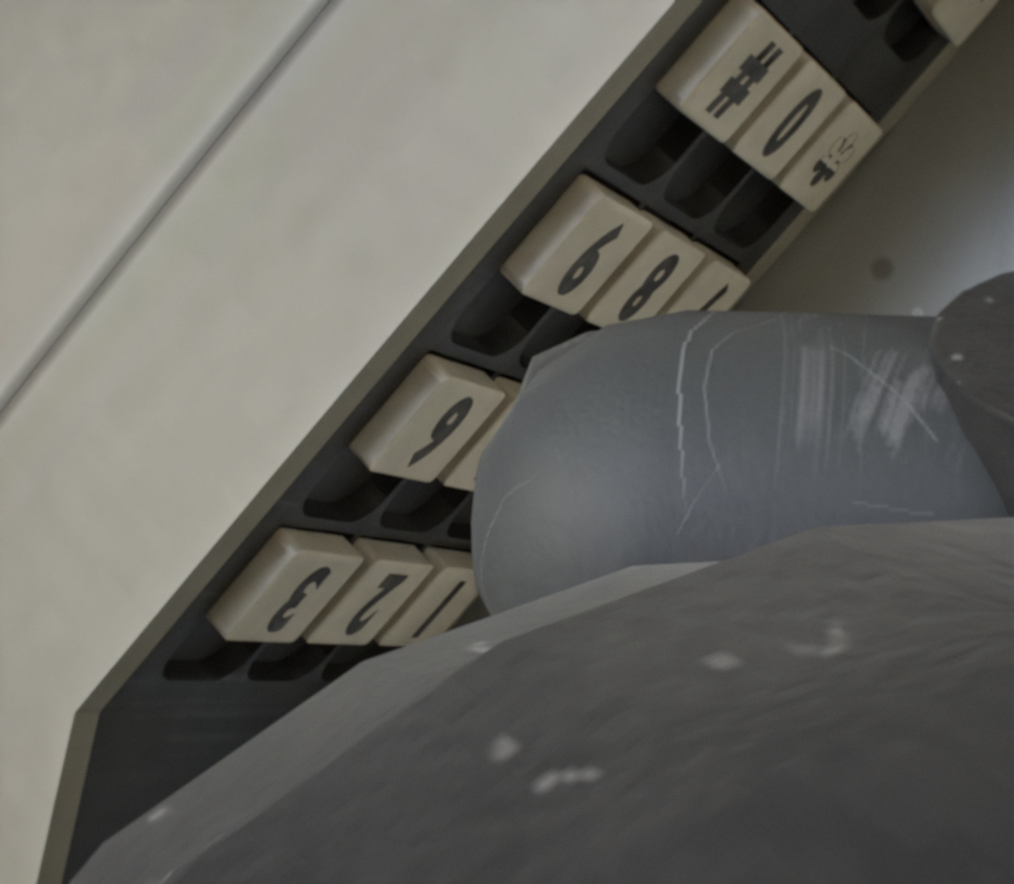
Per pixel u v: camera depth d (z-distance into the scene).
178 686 0.144
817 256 0.166
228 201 0.134
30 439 0.139
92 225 0.138
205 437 0.133
